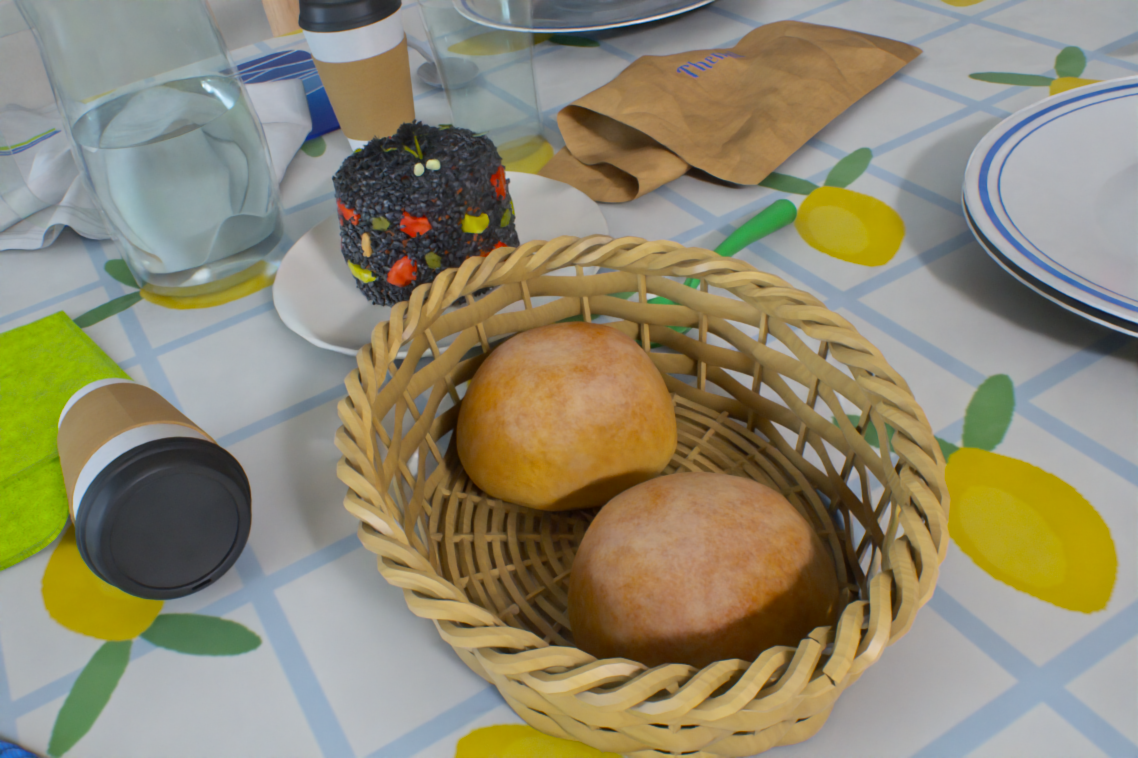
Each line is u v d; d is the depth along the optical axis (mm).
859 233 563
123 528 394
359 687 378
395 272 538
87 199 691
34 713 390
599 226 581
